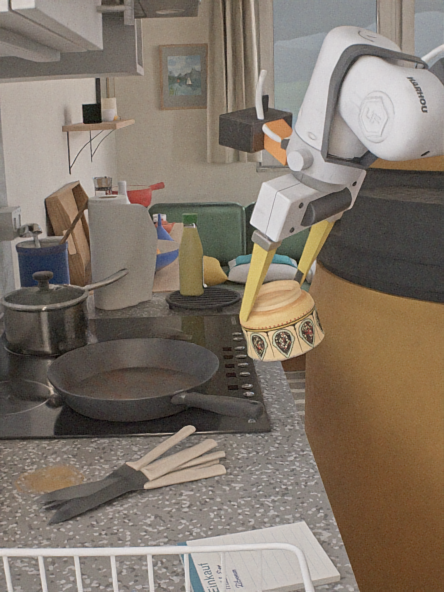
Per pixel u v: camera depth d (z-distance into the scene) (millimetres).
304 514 822
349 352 1576
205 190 4454
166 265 2415
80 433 1029
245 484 893
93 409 1052
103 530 797
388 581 1612
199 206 4168
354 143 629
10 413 1099
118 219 1614
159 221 3009
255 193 4472
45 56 765
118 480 871
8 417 1085
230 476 914
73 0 642
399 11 4231
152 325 1528
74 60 1435
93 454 978
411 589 1577
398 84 534
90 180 3240
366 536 1634
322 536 777
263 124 694
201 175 4426
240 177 4440
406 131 532
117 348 1277
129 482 870
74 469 937
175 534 788
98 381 1211
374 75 552
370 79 554
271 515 822
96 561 739
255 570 709
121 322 1554
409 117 528
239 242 4187
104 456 973
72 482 903
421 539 1531
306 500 852
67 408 1116
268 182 659
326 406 1698
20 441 1018
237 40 4113
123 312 1649
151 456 913
